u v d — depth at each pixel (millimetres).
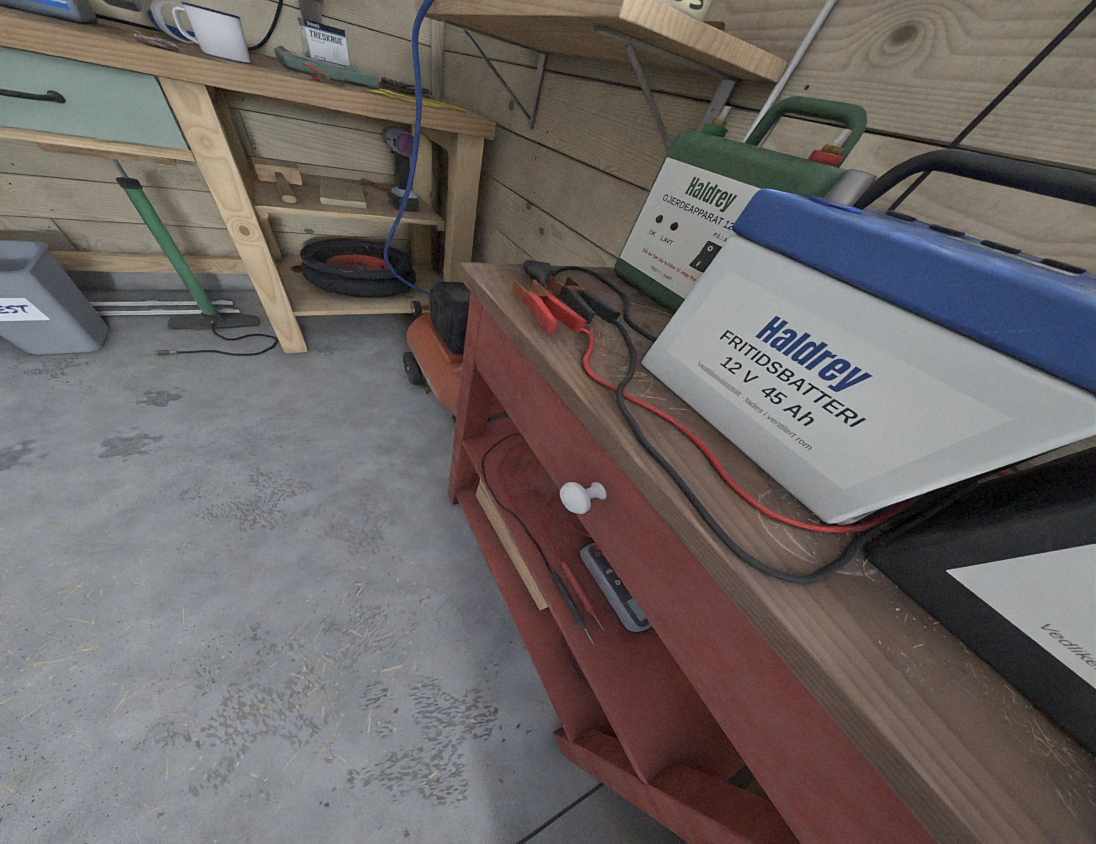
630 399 286
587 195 772
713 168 348
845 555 211
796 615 181
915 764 144
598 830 600
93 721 579
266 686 650
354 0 1020
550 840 582
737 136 495
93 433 941
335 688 666
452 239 1185
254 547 816
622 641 490
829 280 195
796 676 192
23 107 661
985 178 191
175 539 796
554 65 757
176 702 613
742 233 225
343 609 761
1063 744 160
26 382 1013
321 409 1155
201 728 597
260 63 828
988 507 196
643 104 604
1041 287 137
